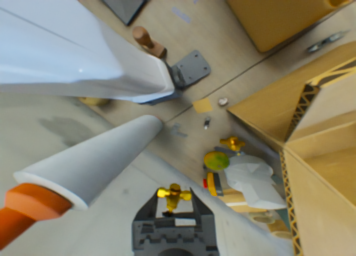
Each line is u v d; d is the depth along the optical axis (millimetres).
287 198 64
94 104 303
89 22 51
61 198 97
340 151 266
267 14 147
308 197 73
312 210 67
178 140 373
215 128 319
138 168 349
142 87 90
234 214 509
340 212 89
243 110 206
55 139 259
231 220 465
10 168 186
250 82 241
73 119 324
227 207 512
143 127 233
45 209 89
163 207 312
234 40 211
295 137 74
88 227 196
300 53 201
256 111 171
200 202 175
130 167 334
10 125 225
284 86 183
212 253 138
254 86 243
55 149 245
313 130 65
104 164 128
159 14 215
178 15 209
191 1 197
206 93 273
